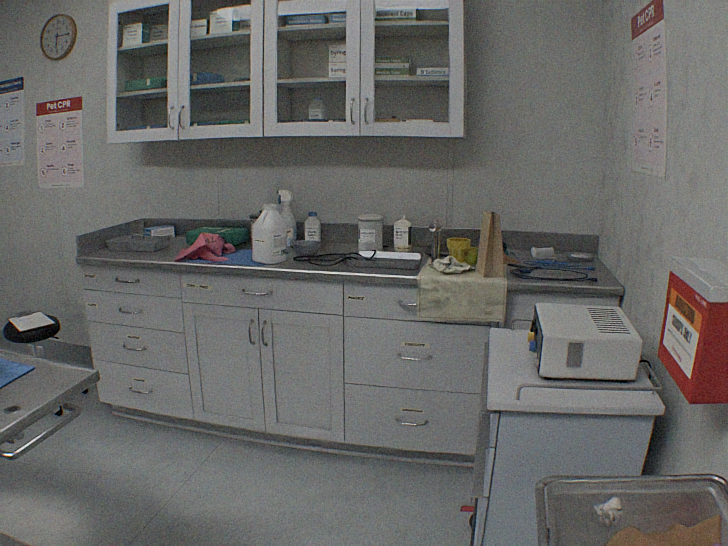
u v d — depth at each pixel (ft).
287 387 8.150
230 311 8.049
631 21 6.045
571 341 4.606
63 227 10.771
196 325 8.262
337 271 7.470
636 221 6.257
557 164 8.476
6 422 3.476
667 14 4.626
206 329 8.237
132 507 6.790
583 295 6.911
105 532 6.175
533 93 8.314
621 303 6.838
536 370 4.999
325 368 7.944
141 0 8.234
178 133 8.612
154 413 9.195
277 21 7.884
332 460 8.304
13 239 11.197
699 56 3.907
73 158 10.354
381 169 9.108
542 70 8.199
